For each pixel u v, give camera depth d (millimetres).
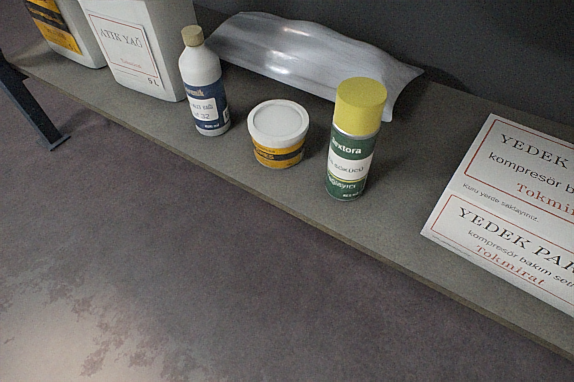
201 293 767
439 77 892
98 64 825
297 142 600
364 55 703
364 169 540
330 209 591
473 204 454
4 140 1056
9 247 841
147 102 762
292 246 832
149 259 817
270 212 889
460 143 675
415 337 706
